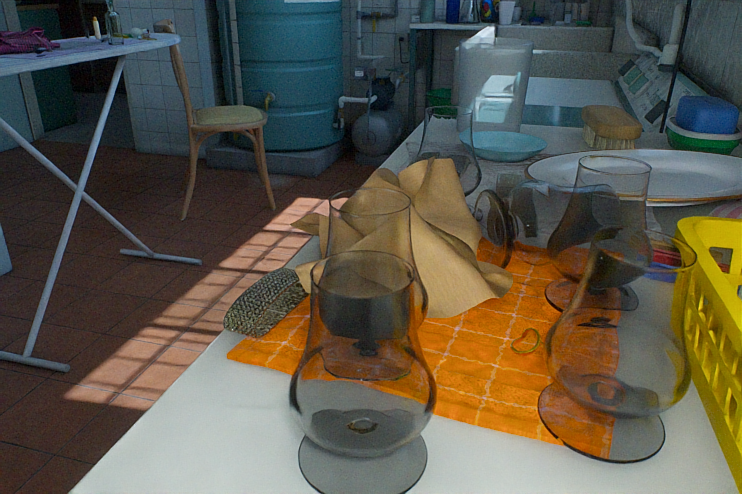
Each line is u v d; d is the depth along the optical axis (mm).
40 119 4314
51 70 4481
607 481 300
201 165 3744
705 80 1177
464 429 334
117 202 3133
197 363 389
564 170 733
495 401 350
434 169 528
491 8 3245
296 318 425
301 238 2717
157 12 3570
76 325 2038
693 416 345
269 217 2950
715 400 332
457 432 332
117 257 2527
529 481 300
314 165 3494
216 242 2673
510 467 308
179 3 3509
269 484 297
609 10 3429
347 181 3468
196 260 2454
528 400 350
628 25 1702
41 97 4422
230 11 3314
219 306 2159
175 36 2208
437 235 448
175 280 2340
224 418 341
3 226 2829
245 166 3625
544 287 477
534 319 433
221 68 3733
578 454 317
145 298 2209
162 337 1973
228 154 3624
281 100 3436
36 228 2809
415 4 3709
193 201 3152
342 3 3830
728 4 1083
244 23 3295
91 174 3566
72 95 4713
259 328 415
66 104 4661
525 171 706
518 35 2757
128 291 2257
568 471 306
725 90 1036
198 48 3594
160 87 3767
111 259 2509
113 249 2600
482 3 3263
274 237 2726
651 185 666
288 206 3091
